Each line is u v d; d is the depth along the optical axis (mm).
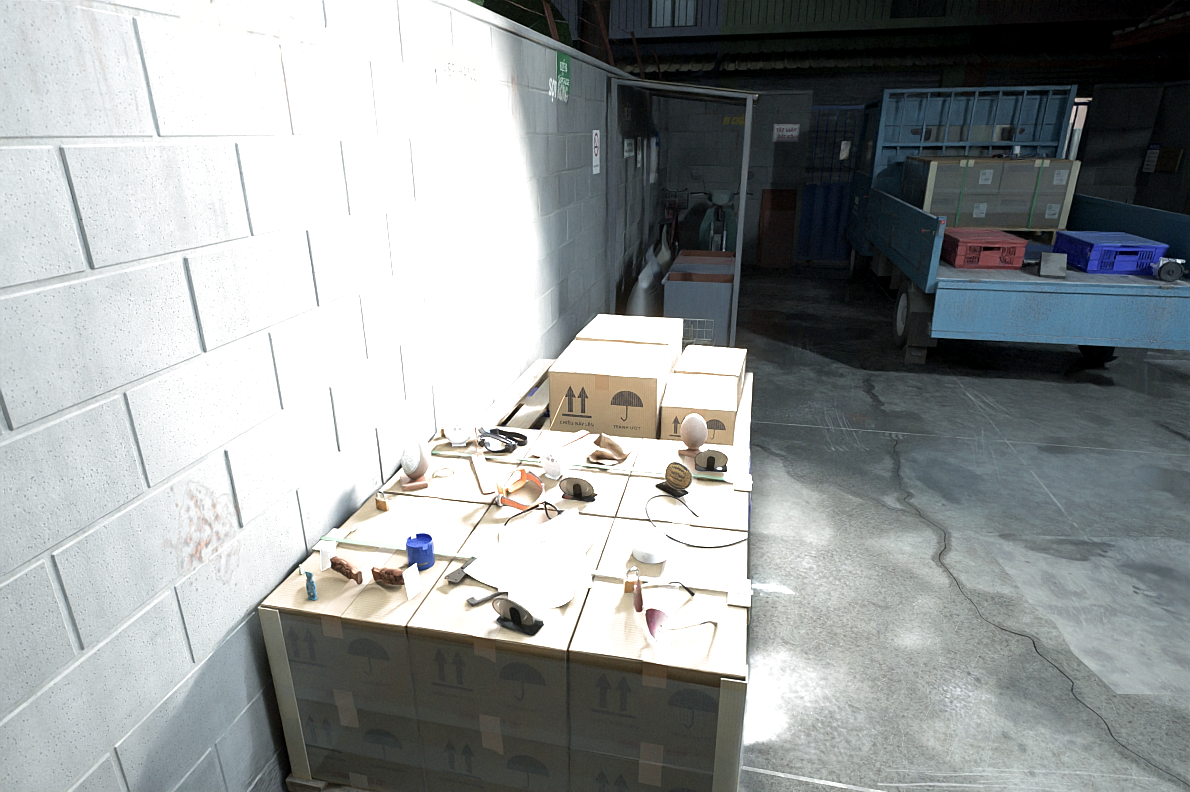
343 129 1813
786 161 8580
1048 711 2089
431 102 2293
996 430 4033
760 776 1884
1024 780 1869
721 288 5267
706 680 1362
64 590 1137
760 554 2870
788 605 2560
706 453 2124
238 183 1452
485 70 2724
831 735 2010
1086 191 7997
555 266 3954
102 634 1212
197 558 1418
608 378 2495
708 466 2153
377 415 2090
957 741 1988
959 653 2321
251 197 1494
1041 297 4329
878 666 2267
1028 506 3220
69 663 1158
